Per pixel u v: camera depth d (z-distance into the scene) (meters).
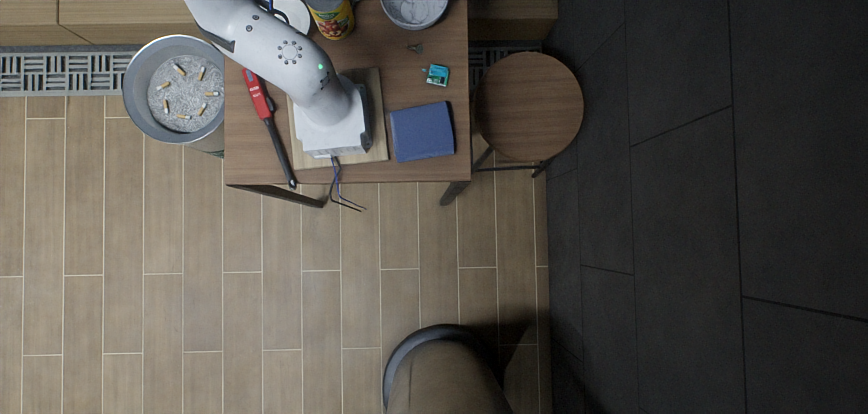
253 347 1.480
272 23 0.502
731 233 0.622
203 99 0.938
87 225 1.487
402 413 0.946
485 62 1.525
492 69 1.069
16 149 1.492
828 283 0.476
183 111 0.936
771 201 0.551
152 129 0.901
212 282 1.486
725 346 0.638
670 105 0.765
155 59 0.921
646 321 0.860
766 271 0.561
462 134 0.790
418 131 0.762
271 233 1.494
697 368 0.704
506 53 1.528
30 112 1.498
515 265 1.502
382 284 1.493
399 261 1.497
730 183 0.622
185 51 0.929
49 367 1.468
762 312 0.568
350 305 1.489
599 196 1.071
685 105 0.723
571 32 1.242
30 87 1.500
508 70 1.070
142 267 1.484
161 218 1.491
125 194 1.492
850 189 0.450
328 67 0.529
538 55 1.072
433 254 1.500
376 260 1.496
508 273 1.501
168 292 1.482
